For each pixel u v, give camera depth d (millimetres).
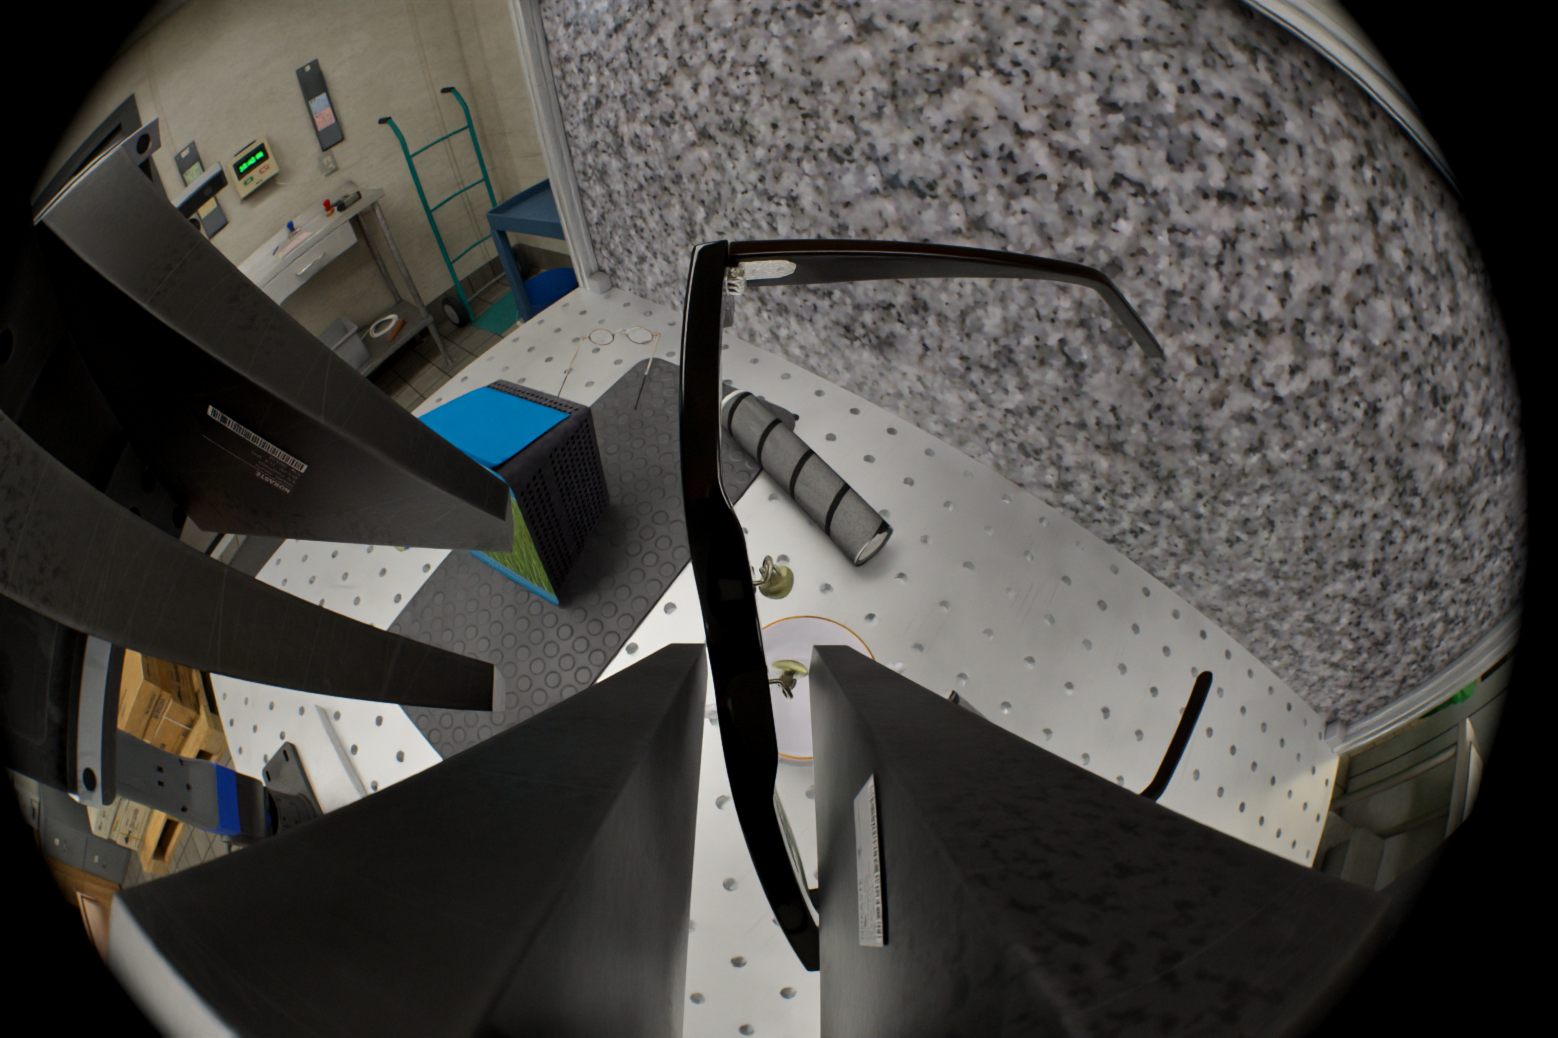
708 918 315
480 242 2052
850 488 478
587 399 630
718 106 407
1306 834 218
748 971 286
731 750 79
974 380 471
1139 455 379
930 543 500
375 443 54
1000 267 91
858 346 548
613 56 410
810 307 552
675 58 379
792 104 363
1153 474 377
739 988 277
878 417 584
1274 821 251
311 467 53
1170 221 226
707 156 469
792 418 584
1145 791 88
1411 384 101
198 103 494
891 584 470
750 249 84
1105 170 238
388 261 1845
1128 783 333
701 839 354
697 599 473
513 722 408
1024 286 361
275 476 52
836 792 60
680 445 80
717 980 282
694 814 74
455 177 1876
